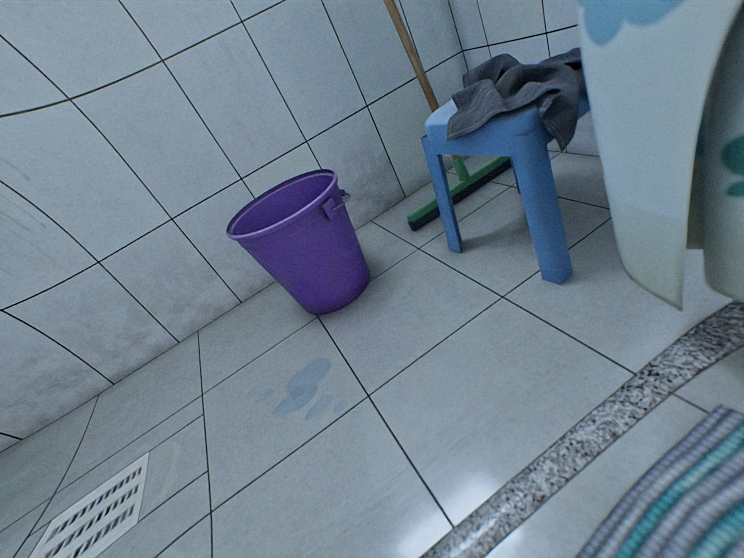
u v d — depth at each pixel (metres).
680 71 0.295
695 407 0.448
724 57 0.310
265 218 0.947
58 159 0.850
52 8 0.789
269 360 0.855
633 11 0.294
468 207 1.021
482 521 0.437
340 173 1.120
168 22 0.844
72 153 0.855
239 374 0.861
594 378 0.521
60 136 0.839
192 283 1.058
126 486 0.734
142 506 0.678
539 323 0.630
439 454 0.528
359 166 1.137
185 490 0.663
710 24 0.277
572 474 0.439
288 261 0.789
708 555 0.368
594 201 0.820
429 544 0.448
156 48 0.850
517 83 0.615
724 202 0.350
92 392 1.050
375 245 1.071
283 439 0.662
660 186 0.353
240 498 0.604
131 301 1.009
